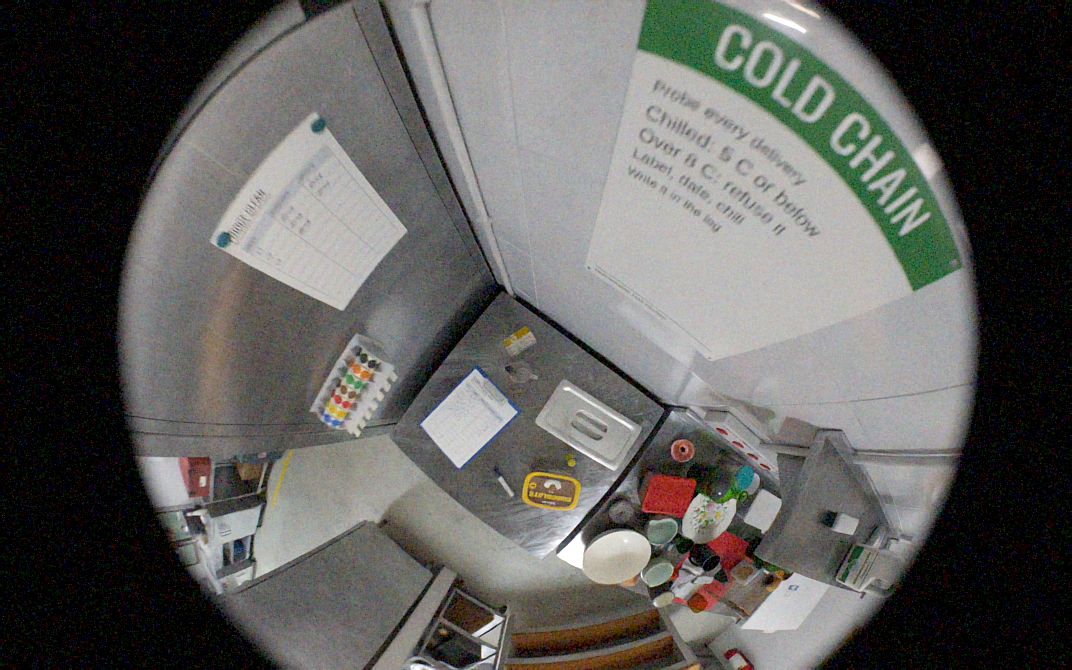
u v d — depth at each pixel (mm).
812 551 181
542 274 613
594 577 584
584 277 484
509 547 1385
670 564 584
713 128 118
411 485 1489
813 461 241
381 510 1419
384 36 113
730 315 275
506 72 166
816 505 211
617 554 661
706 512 686
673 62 89
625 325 544
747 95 78
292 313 280
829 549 170
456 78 194
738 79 72
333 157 202
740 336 289
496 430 785
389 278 459
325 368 410
